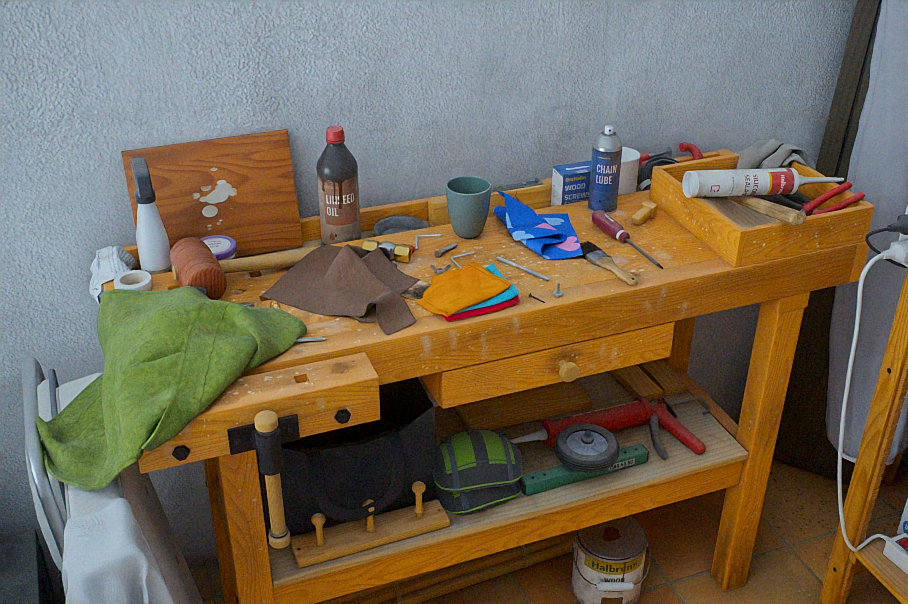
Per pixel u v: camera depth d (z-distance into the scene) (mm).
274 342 1579
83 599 1357
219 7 1769
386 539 1870
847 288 2237
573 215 2001
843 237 1887
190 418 1438
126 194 1874
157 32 1753
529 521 1982
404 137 2024
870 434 2016
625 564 2179
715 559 2313
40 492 1546
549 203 2113
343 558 1848
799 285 1903
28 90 1726
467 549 1957
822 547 2429
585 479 2029
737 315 2604
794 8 2206
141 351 1525
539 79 2068
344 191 1877
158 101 1812
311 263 1806
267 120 1905
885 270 2159
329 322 1667
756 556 2405
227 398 1491
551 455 2094
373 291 1736
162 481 2217
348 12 1858
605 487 2012
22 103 1732
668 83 2181
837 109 2321
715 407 2260
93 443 1583
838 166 2480
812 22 2241
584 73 2099
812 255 1877
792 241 1845
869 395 2234
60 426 1629
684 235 1931
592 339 1787
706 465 2073
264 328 1582
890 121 2115
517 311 1698
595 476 2036
